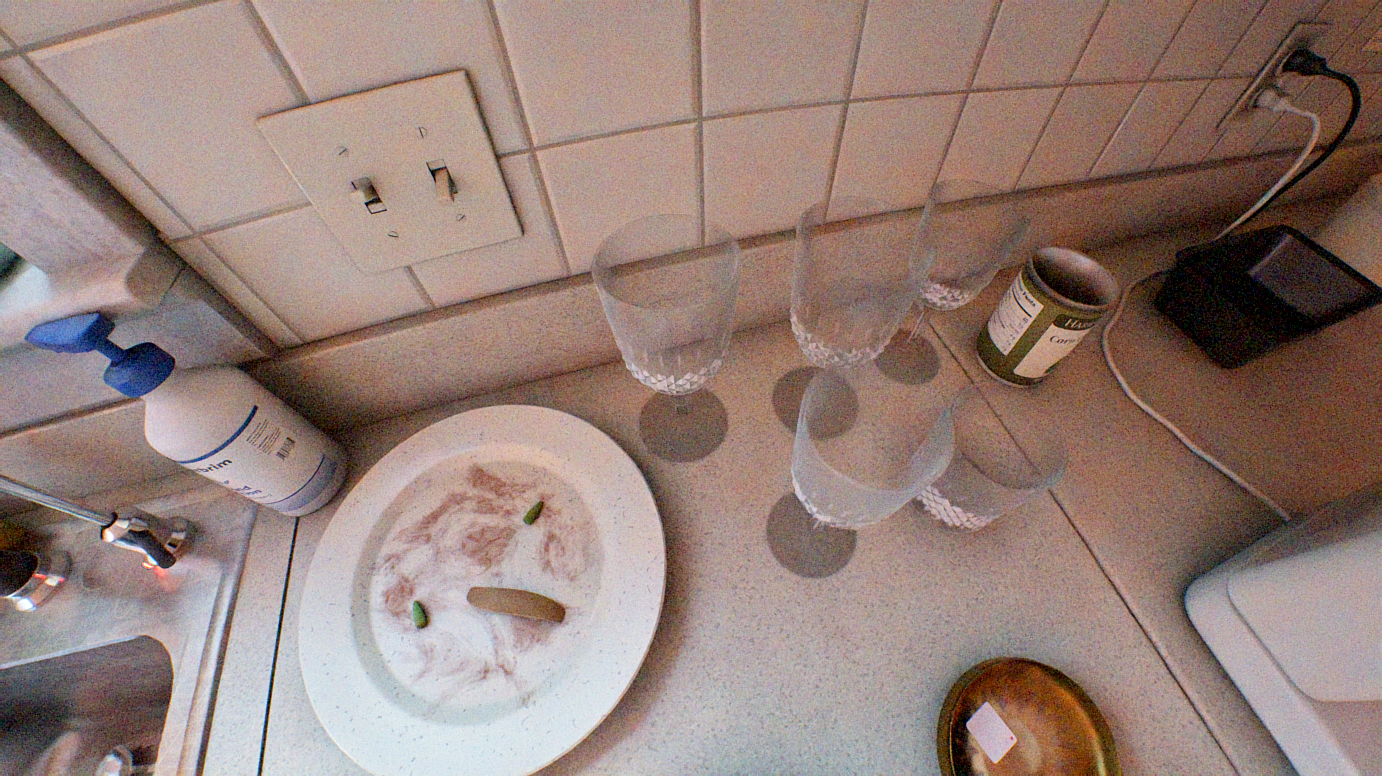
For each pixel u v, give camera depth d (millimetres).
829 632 293
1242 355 385
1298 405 381
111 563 314
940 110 329
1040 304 339
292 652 284
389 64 211
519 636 289
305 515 345
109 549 321
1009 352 385
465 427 373
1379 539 176
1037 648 278
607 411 402
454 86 226
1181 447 361
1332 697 198
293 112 208
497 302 345
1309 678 206
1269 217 577
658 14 232
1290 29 344
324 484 340
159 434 242
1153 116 391
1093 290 354
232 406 264
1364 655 182
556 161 283
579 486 351
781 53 267
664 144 295
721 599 309
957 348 435
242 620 295
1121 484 344
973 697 261
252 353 303
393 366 354
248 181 228
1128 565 305
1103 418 382
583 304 366
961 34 283
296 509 332
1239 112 411
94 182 198
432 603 300
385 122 227
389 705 255
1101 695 258
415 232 283
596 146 283
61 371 259
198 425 249
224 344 289
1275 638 222
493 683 271
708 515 346
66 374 262
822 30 261
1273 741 231
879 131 331
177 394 244
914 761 246
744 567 322
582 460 357
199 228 237
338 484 354
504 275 338
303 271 281
